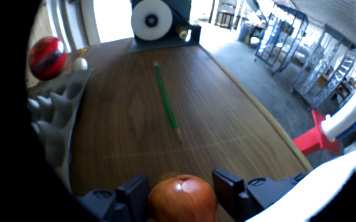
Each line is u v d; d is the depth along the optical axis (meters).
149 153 0.077
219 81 0.186
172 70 0.188
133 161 0.065
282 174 0.064
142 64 0.187
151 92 0.139
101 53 0.193
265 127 0.121
